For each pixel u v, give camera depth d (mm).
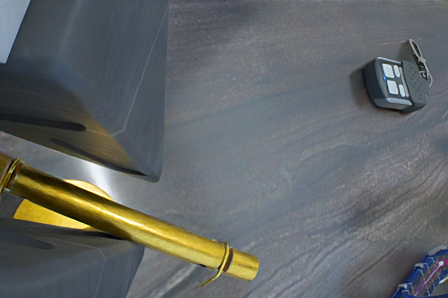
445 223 270
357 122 242
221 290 165
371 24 282
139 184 159
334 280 200
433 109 300
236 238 176
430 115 295
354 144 235
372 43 276
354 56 259
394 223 237
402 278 229
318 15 250
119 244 53
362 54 265
